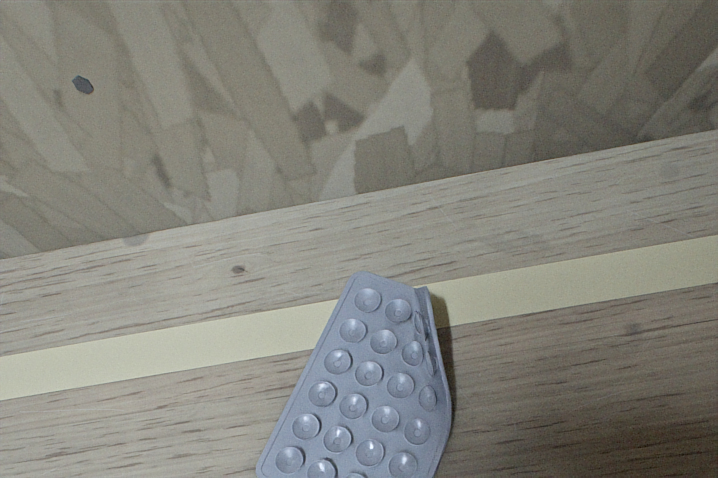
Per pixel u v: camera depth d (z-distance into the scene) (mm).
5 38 157
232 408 194
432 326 167
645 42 185
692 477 173
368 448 183
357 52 175
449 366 190
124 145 197
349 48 173
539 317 191
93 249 216
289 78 180
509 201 203
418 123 205
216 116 191
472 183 207
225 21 160
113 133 192
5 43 158
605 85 200
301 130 201
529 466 179
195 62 171
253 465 188
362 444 183
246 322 201
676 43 187
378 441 182
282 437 188
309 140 206
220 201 230
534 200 202
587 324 189
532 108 205
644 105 211
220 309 204
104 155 200
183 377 199
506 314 192
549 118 211
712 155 200
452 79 189
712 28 183
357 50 174
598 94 203
